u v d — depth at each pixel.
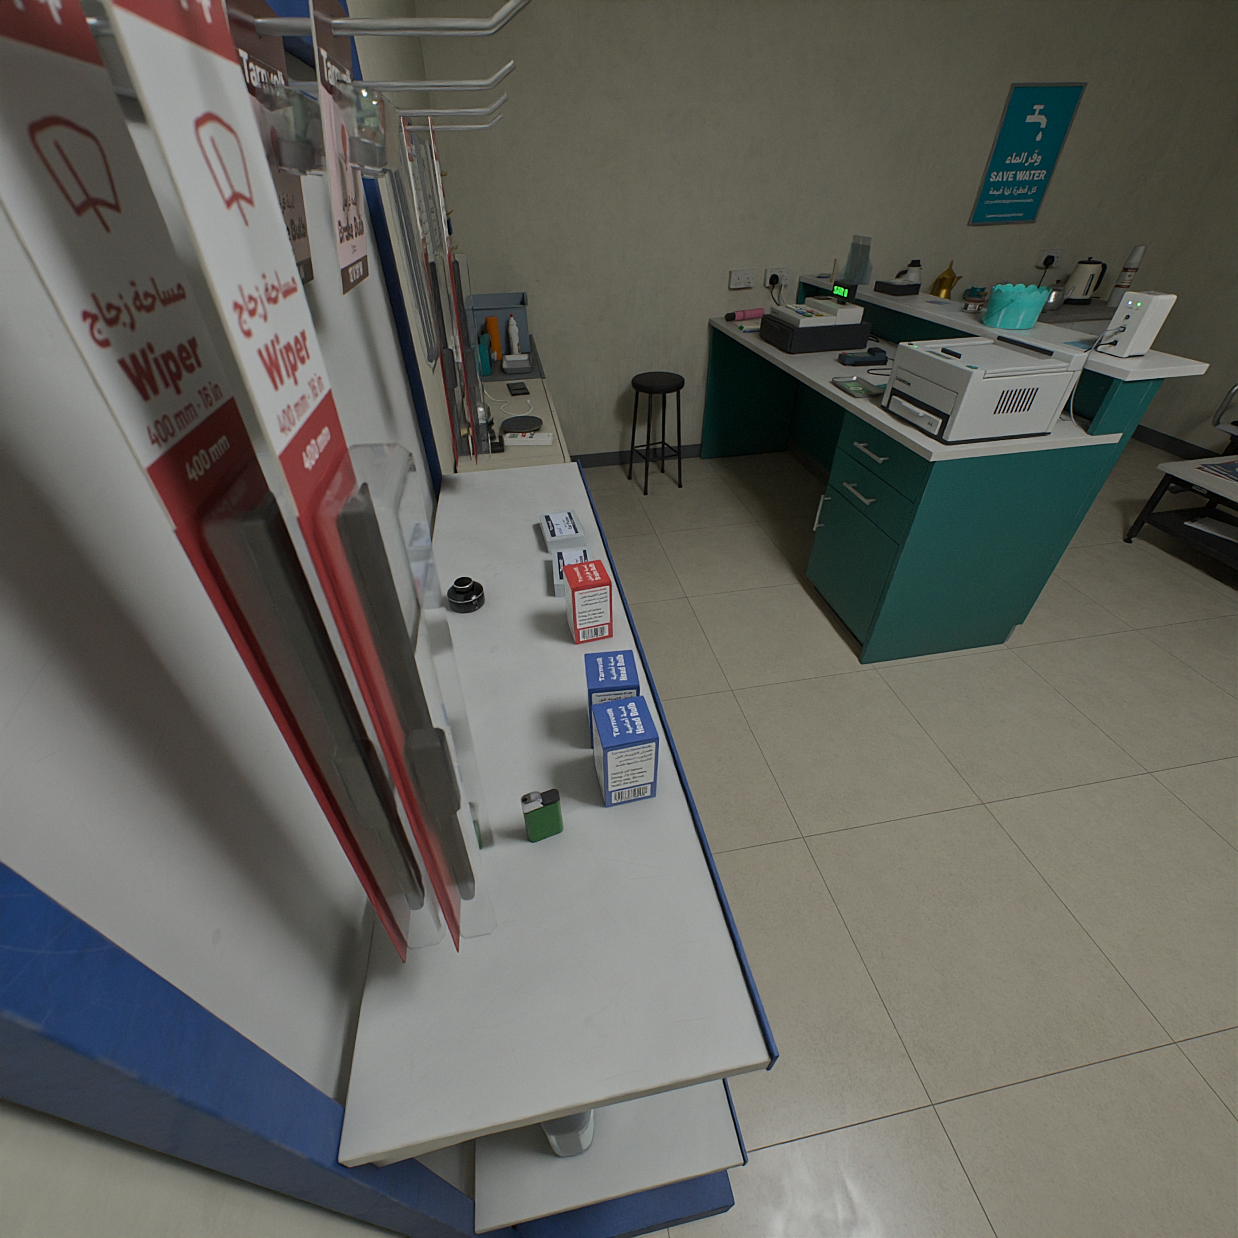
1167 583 2.560
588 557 0.807
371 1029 0.380
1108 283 3.609
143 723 0.242
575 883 0.456
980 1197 1.047
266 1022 0.306
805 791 1.746
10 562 0.190
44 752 0.194
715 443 3.768
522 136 2.668
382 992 0.398
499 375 2.496
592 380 3.419
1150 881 1.500
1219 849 1.565
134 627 0.244
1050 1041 1.231
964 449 1.655
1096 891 1.483
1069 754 1.830
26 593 0.194
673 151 2.803
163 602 0.265
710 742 1.907
